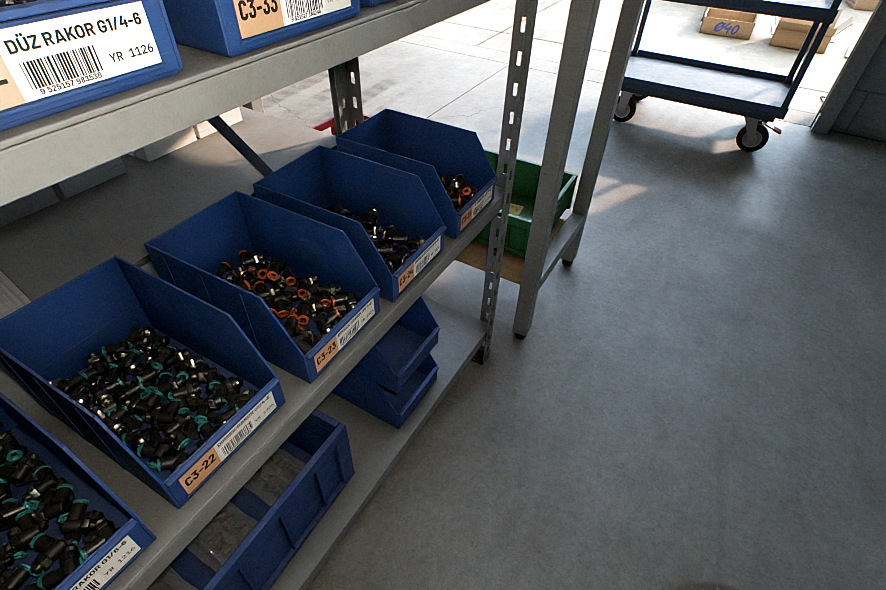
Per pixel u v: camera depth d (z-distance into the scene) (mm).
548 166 1001
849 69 2226
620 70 1179
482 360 1287
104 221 852
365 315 666
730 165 2143
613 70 1187
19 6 240
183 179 963
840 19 4116
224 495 519
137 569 451
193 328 591
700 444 1128
